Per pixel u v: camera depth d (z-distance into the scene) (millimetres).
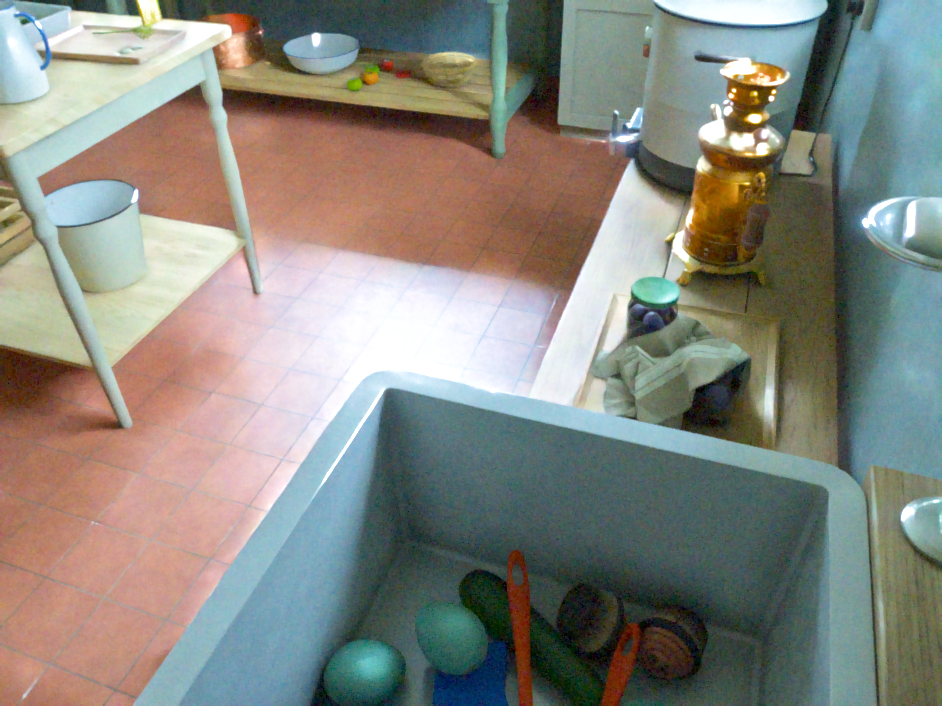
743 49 1592
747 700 718
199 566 1595
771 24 1553
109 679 1406
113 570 1591
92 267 1968
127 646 1457
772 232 1703
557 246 2547
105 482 1779
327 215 2741
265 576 571
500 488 760
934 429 835
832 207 1787
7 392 2031
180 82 1850
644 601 789
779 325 1418
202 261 2143
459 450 746
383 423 739
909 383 963
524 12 3431
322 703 720
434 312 2273
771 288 1535
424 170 3005
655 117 1796
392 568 837
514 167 3010
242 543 1638
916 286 1022
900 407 981
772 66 1391
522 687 691
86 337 1723
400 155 3115
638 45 2864
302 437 1881
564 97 3072
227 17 3621
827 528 596
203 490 1755
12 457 1847
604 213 2713
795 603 650
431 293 2350
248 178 2981
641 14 2794
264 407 1967
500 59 2817
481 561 841
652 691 727
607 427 678
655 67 1750
